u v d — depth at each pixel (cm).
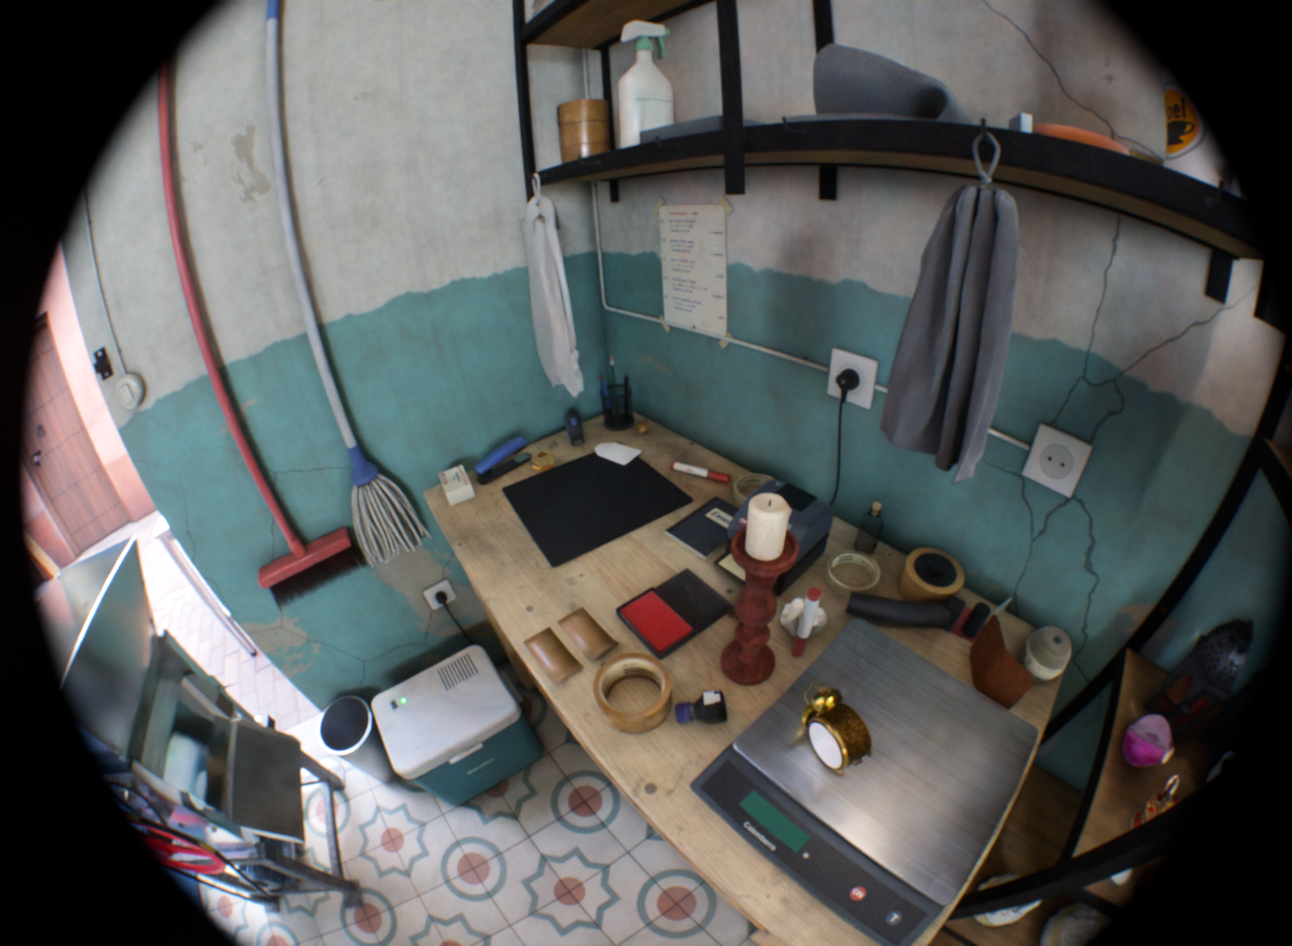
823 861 32.0
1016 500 53.0
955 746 38.0
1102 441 39.8
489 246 91.5
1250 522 22.1
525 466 103.5
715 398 97.7
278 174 51.3
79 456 159.7
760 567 42.9
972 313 30.2
